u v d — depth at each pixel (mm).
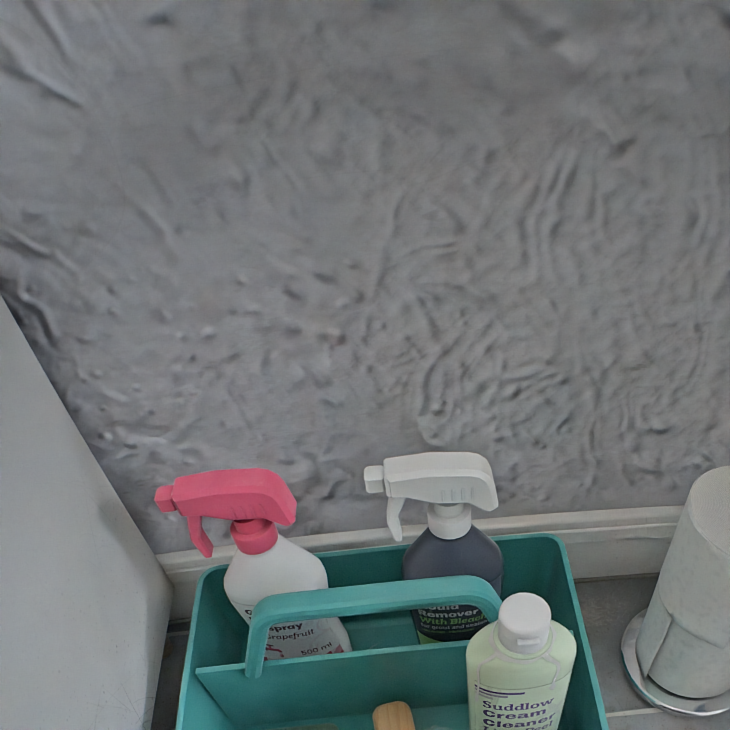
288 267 374
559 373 472
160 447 483
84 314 374
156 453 487
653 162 336
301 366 440
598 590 679
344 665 524
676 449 551
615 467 565
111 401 437
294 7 247
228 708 564
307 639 549
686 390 495
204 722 527
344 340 427
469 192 346
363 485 551
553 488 581
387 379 460
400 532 471
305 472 530
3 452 346
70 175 296
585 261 393
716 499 451
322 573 503
